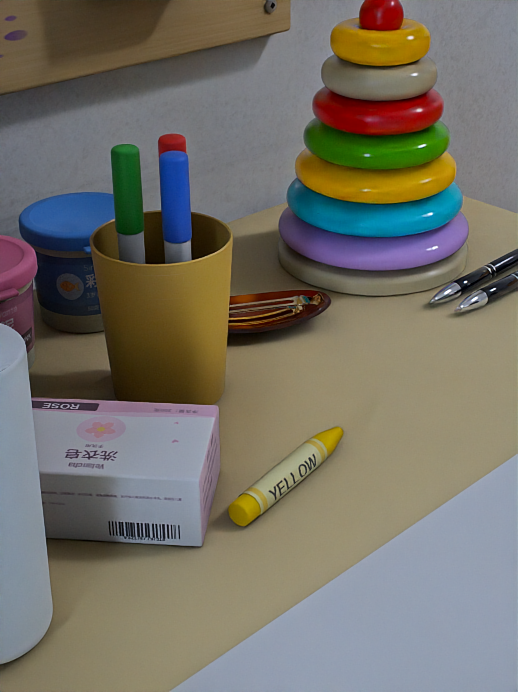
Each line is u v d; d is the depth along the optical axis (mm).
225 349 568
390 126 653
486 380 592
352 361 612
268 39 772
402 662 414
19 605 401
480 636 425
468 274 685
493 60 949
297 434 549
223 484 513
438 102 671
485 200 1011
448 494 505
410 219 668
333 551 471
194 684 405
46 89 668
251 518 482
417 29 653
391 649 420
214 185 785
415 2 859
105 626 433
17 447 377
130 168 522
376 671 410
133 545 476
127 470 463
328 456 532
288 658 416
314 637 426
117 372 560
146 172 740
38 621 413
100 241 557
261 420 560
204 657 418
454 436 546
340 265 678
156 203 755
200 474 461
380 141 661
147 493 463
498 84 965
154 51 693
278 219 790
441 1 879
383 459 529
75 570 462
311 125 693
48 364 612
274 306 643
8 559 390
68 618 437
